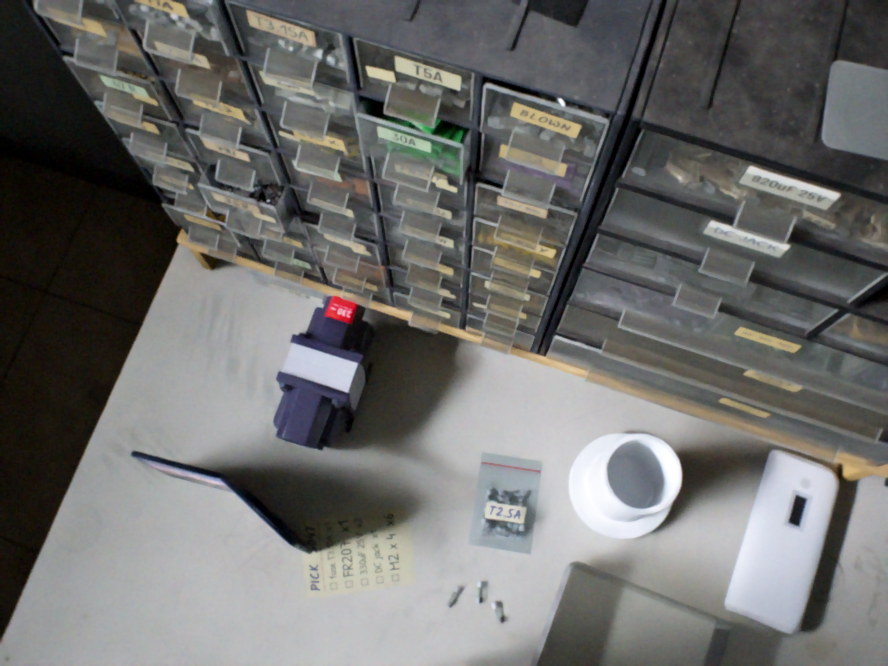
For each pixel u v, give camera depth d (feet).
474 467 2.831
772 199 1.441
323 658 2.668
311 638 2.684
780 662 2.658
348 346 2.671
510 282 2.140
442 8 1.364
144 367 2.928
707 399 2.575
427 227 1.997
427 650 2.674
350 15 1.361
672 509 2.791
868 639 2.675
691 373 2.340
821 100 1.314
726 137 1.300
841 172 1.284
